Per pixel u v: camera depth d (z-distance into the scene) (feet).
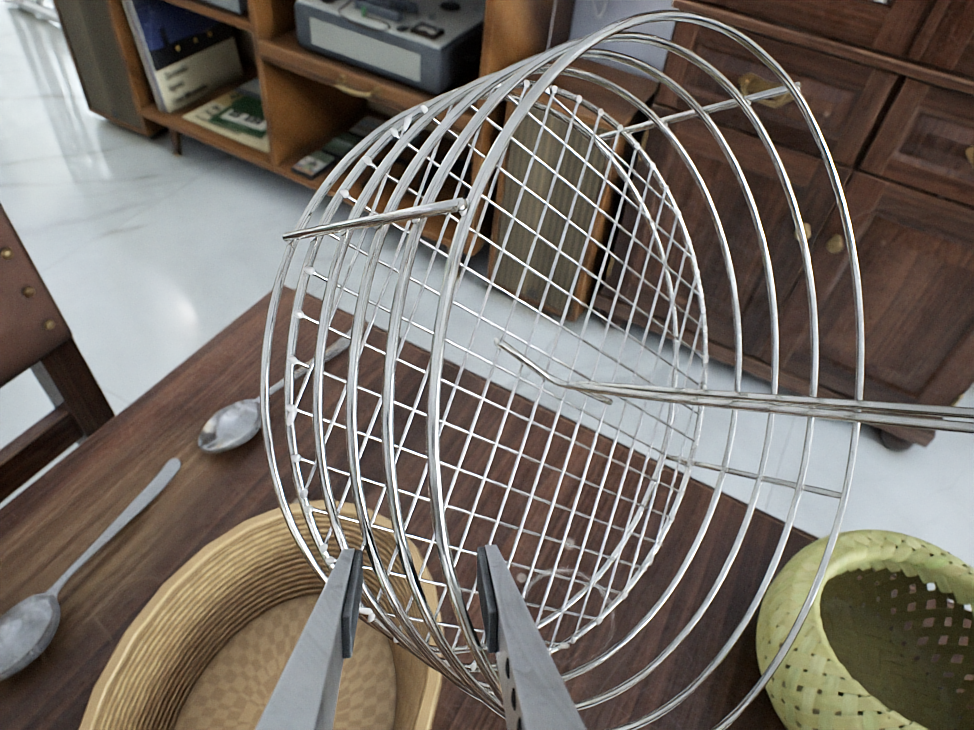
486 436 2.011
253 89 7.294
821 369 5.166
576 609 1.685
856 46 3.844
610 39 0.662
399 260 6.441
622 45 5.698
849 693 1.319
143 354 5.420
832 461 5.291
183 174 7.056
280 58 5.567
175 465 1.846
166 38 6.584
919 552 1.525
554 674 0.420
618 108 4.843
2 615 1.563
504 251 0.812
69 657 1.516
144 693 1.339
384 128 0.766
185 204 6.730
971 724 1.544
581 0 5.642
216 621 1.495
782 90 0.793
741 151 4.491
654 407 5.502
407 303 6.062
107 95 7.202
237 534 1.458
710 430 5.393
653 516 1.879
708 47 4.236
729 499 1.939
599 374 5.690
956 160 3.940
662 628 1.672
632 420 5.393
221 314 5.781
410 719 1.334
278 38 5.716
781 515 4.926
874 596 1.718
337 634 0.473
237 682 1.489
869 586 1.716
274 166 6.413
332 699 0.446
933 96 3.801
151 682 1.356
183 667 1.437
